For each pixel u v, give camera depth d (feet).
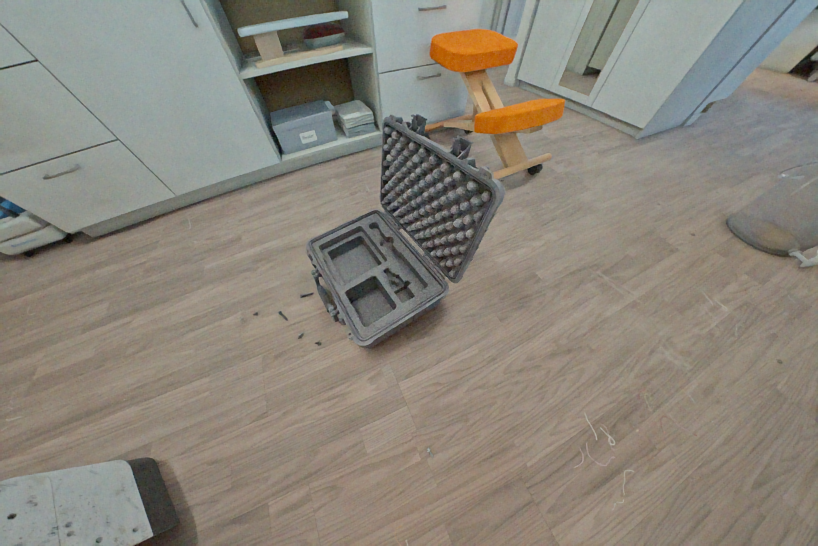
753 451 1.524
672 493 1.443
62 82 2.121
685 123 4.603
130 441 1.815
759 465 1.475
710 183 3.435
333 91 4.799
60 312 2.664
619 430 1.689
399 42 3.160
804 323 2.039
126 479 1.356
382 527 1.468
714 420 1.661
